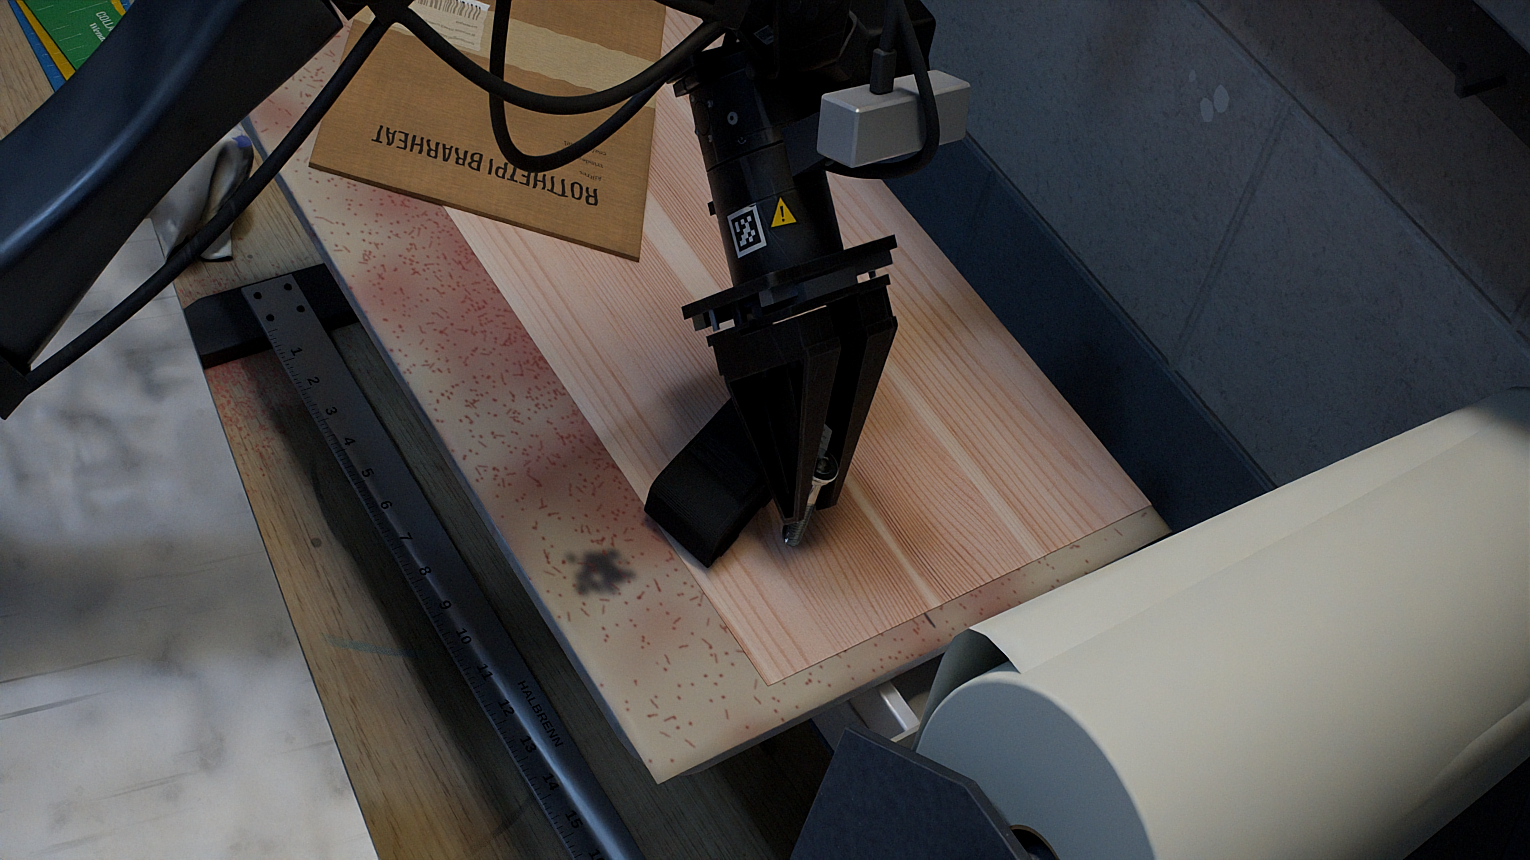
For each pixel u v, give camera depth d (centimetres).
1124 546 115.4
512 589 123.2
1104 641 74.1
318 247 112.2
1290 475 132.4
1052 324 147.6
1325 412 129.0
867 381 102.7
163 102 77.2
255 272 134.7
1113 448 145.1
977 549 111.2
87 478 94.8
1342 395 127.6
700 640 100.4
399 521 122.5
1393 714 76.8
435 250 113.8
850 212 128.7
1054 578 111.7
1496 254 116.2
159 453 97.4
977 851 71.4
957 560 110.1
